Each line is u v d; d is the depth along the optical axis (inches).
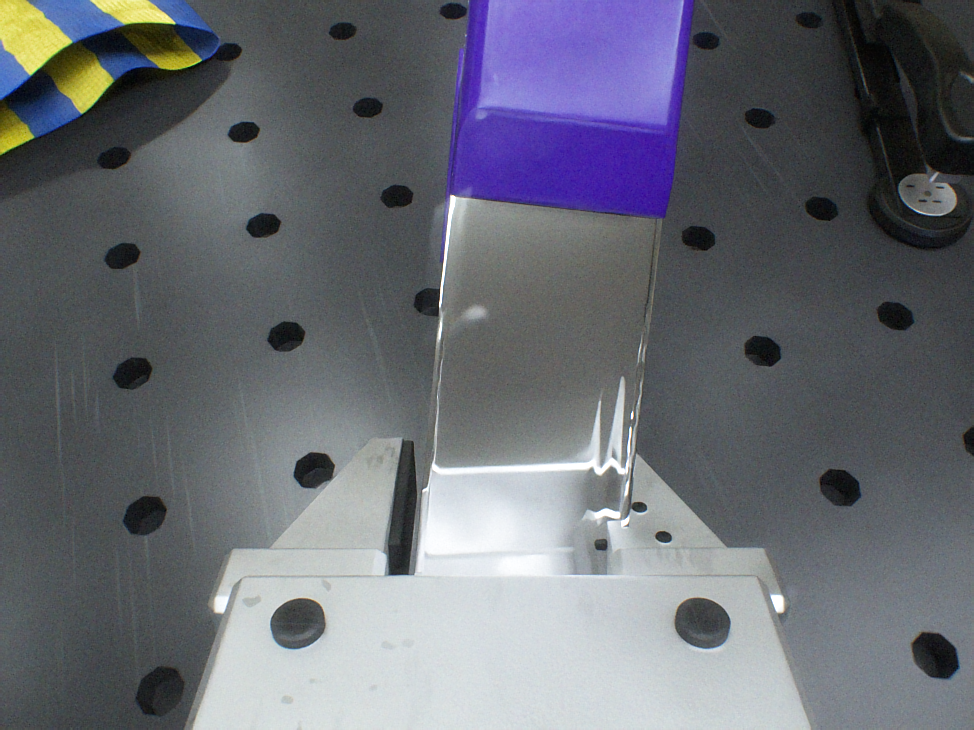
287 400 10.39
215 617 4.44
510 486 5.02
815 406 10.39
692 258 11.64
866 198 12.27
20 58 12.31
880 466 9.96
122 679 8.61
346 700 3.31
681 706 3.28
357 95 13.40
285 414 10.28
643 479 5.47
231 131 13.03
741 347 10.85
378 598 3.75
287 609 3.61
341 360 10.71
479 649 3.52
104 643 8.80
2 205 12.09
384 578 3.85
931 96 11.08
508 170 4.72
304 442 10.08
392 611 3.69
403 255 11.64
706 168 12.58
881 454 10.04
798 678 3.43
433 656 3.49
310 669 3.44
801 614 9.01
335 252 11.66
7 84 12.14
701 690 3.34
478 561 5.05
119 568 9.24
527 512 5.04
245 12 14.53
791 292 11.34
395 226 11.93
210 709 3.28
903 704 8.53
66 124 13.00
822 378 10.61
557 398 4.99
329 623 3.64
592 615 3.66
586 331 4.96
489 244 4.87
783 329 11.01
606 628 3.60
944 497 9.75
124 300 11.20
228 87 13.49
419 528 4.93
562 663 3.45
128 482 9.79
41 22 12.75
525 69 4.56
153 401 10.37
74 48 13.16
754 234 11.89
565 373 4.98
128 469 9.88
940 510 9.66
